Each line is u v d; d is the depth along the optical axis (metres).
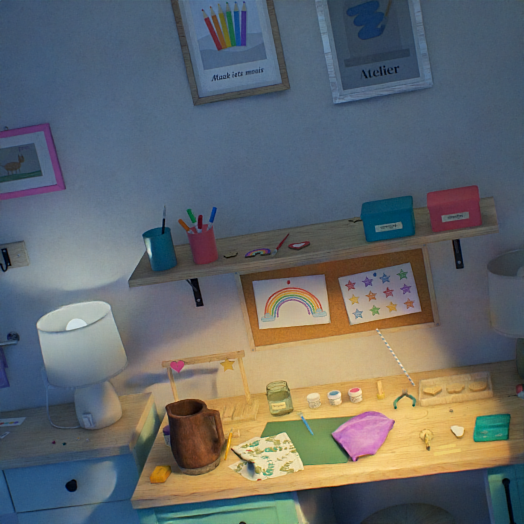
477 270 3.626
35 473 3.645
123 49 3.518
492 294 3.476
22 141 3.635
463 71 3.434
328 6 3.404
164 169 3.626
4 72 3.579
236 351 3.660
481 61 3.419
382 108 3.494
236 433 3.568
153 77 3.536
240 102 3.533
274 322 3.737
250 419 3.654
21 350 3.879
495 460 3.199
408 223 3.354
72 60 3.545
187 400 3.445
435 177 3.545
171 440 3.408
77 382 3.578
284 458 3.393
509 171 3.516
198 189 3.635
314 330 3.738
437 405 3.515
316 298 3.701
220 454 3.498
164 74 3.529
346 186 3.583
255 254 3.470
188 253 3.604
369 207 3.411
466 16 3.382
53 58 3.549
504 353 3.705
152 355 3.835
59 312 3.727
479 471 3.848
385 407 3.566
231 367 3.645
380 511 3.633
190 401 3.444
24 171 3.664
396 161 3.542
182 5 3.448
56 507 3.677
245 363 3.810
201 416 3.369
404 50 3.421
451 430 3.355
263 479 3.317
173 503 3.348
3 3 3.511
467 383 3.593
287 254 3.426
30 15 3.514
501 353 3.706
